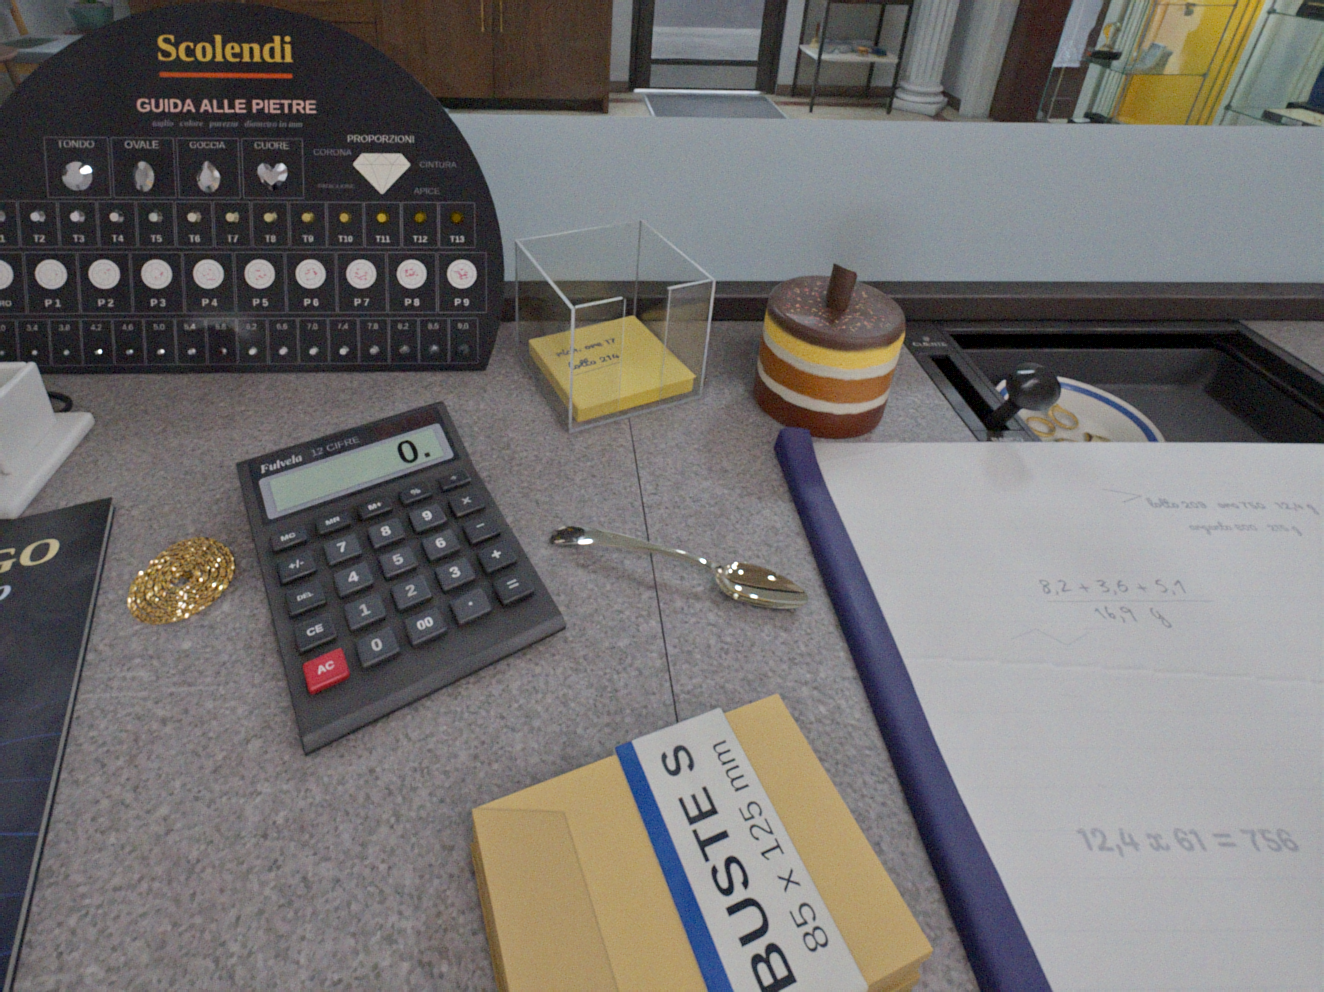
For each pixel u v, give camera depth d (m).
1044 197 0.596
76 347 0.515
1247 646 0.353
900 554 0.392
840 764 0.305
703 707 0.324
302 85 0.504
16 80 3.601
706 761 0.277
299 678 0.318
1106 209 0.603
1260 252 0.629
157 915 0.258
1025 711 0.320
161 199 0.507
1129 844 0.279
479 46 4.366
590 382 0.502
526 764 0.302
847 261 0.613
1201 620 0.364
